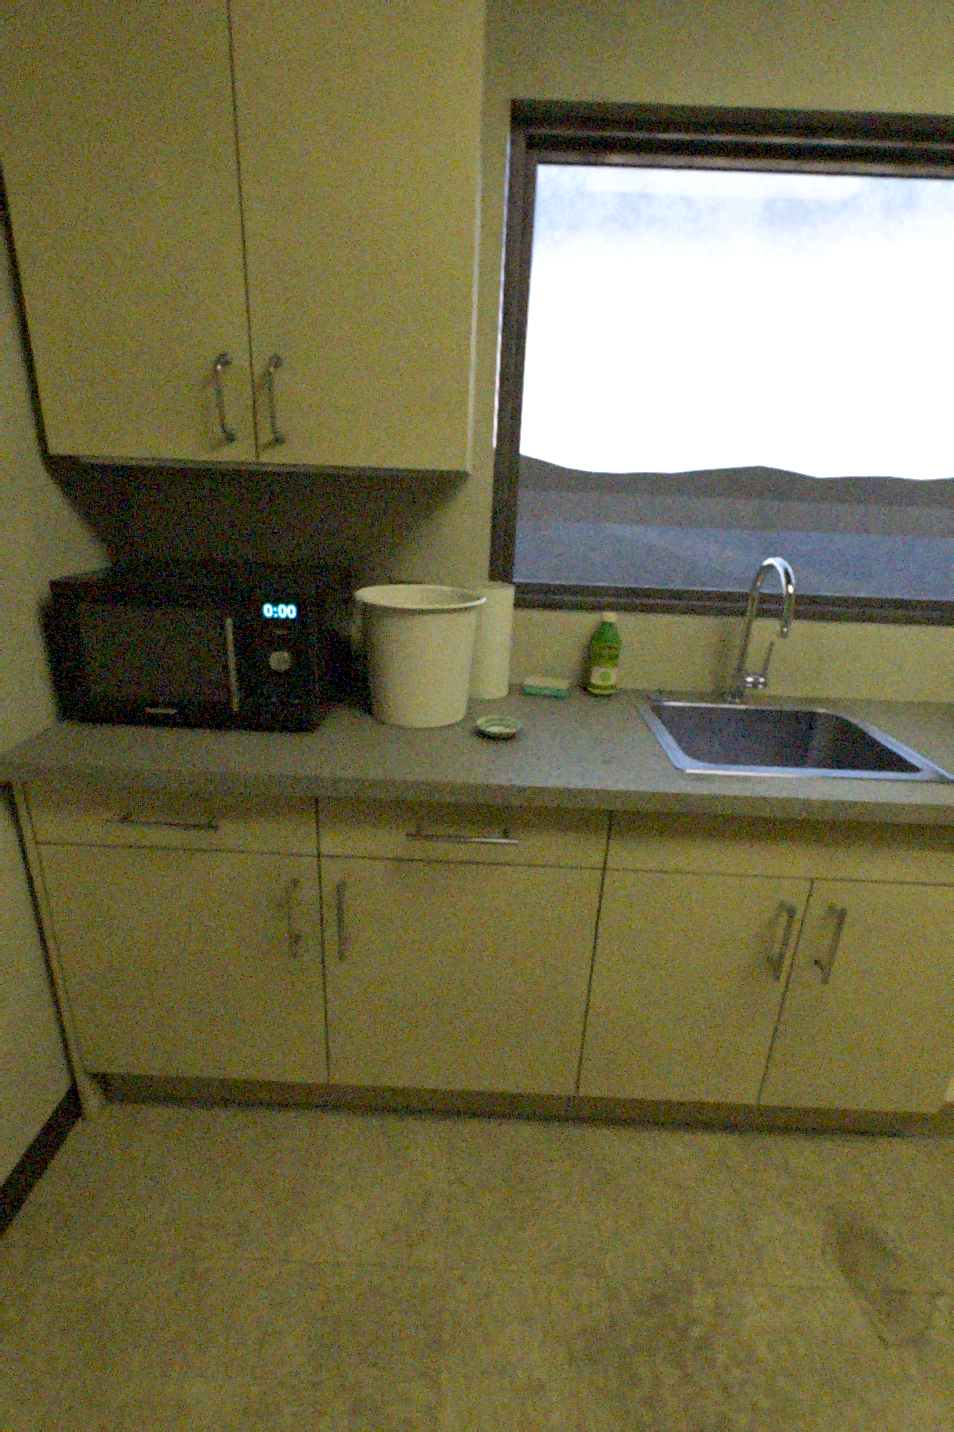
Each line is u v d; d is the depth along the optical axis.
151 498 1.582
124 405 1.214
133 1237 1.265
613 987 1.325
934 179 1.433
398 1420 1.034
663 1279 1.234
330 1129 1.491
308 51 1.036
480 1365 1.103
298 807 1.204
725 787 1.160
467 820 1.205
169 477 1.565
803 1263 1.269
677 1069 1.393
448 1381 1.081
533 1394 1.070
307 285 1.143
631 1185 1.398
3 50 1.044
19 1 1.023
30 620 1.261
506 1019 1.359
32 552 1.258
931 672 1.683
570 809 1.193
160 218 1.115
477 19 1.018
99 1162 1.399
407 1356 1.110
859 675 1.690
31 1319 1.137
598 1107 1.522
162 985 1.349
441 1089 1.514
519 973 1.319
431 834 1.217
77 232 1.124
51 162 1.092
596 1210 1.347
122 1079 1.526
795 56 1.279
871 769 1.437
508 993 1.336
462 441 1.221
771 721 1.610
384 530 1.595
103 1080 1.520
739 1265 1.261
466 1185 1.384
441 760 1.223
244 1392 1.058
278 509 1.584
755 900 1.249
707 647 1.674
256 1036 1.389
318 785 1.144
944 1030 1.343
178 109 1.064
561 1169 1.425
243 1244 1.261
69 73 1.052
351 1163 1.419
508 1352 1.121
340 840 1.226
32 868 1.261
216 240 1.124
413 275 1.134
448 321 1.156
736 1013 1.340
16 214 1.117
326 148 1.077
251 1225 1.294
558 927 1.280
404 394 1.197
